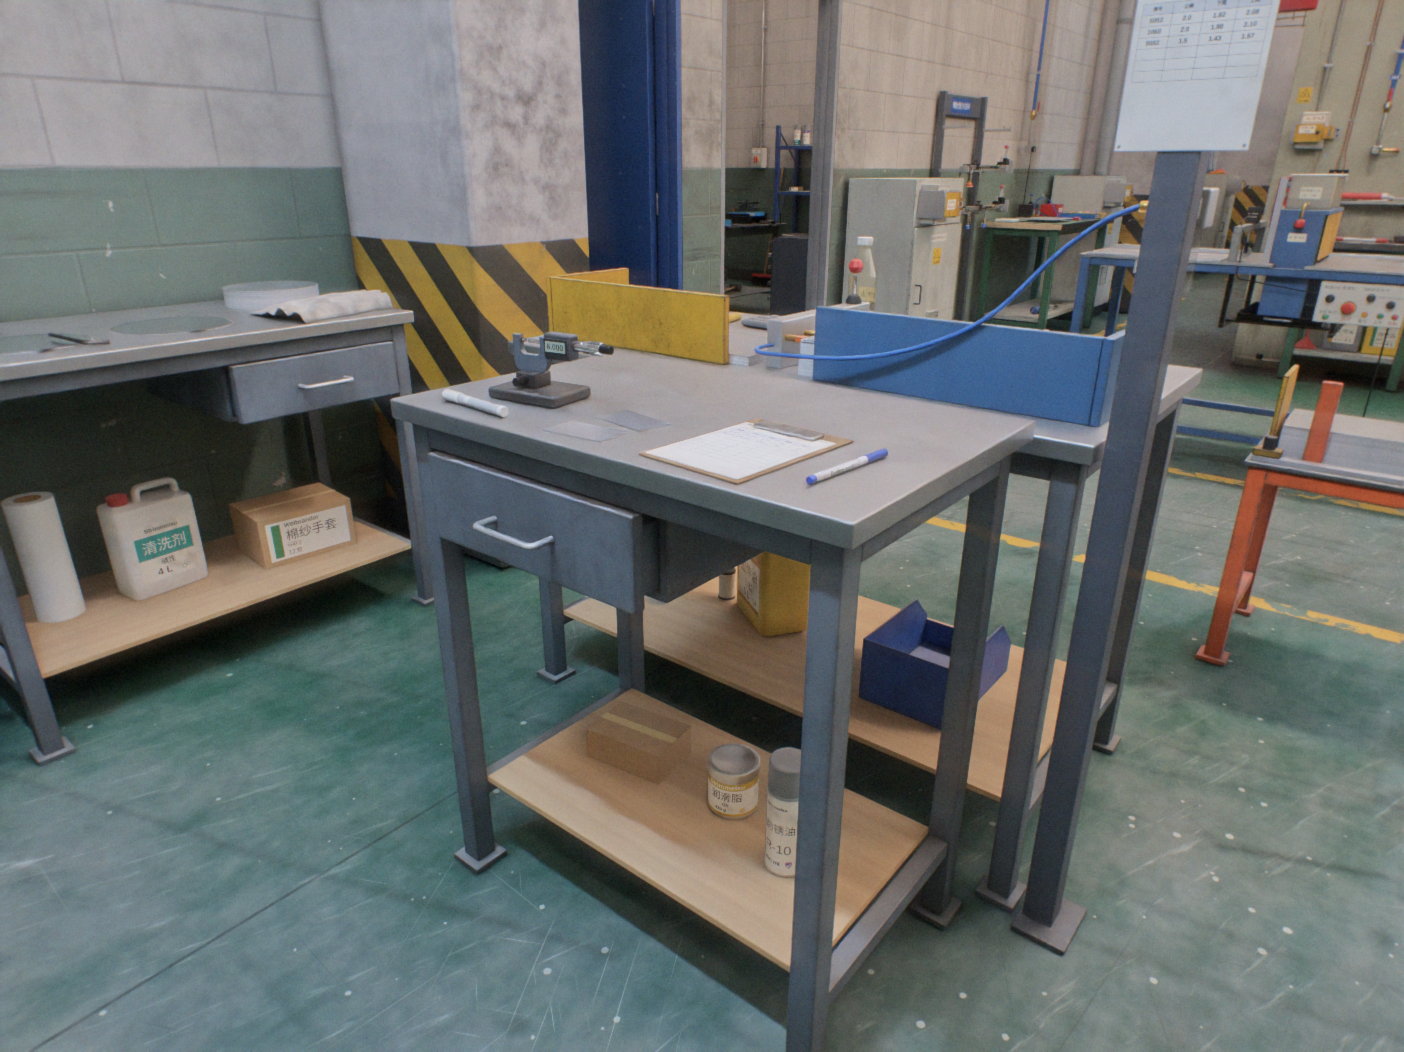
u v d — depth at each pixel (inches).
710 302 66.81
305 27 101.59
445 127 94.56
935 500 42.32
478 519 51.13
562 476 46.00
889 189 189.82
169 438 100.68
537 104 99.54
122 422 96.60
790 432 45.00
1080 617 51.81
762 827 58.54
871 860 55.78
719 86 157.44
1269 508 97.73
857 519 34.89
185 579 91.80
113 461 96.82
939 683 67.55
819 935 43.94
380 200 105.56
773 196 382.20
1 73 82.04
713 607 87.79
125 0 87.98
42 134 85.42
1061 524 51.53
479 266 98.69
